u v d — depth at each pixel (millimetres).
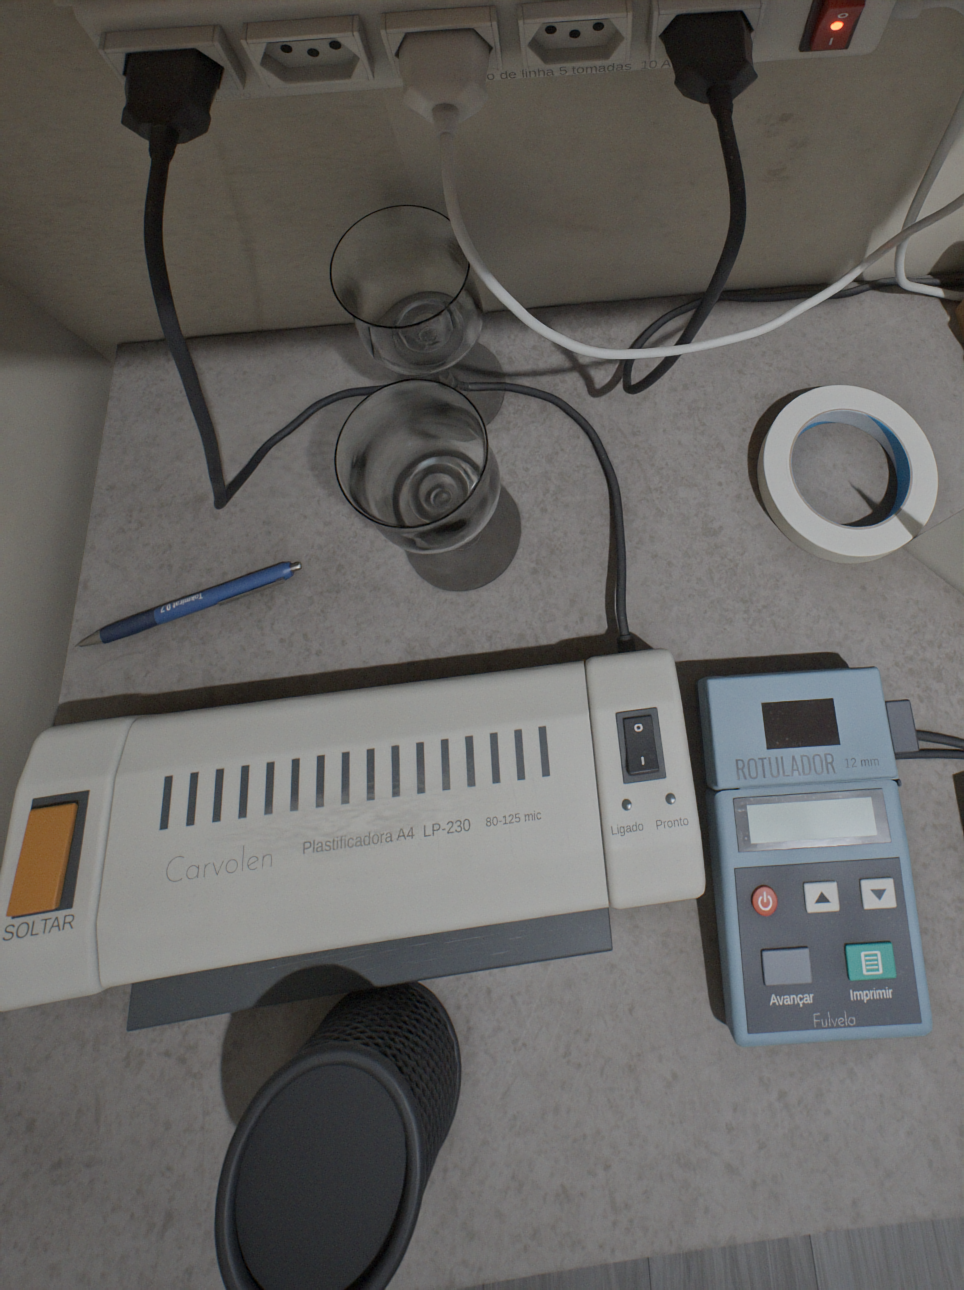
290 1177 333
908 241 569
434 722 424
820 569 524
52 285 513
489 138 429
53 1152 408
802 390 574
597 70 352
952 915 447
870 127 451
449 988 433
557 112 416
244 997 407
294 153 424
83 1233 397
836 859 420
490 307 596
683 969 437
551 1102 414
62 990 384
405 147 429
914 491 520
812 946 410
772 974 405
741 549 529
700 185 485
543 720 423
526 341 589
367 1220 328
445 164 297
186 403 568
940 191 516
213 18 307
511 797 408
